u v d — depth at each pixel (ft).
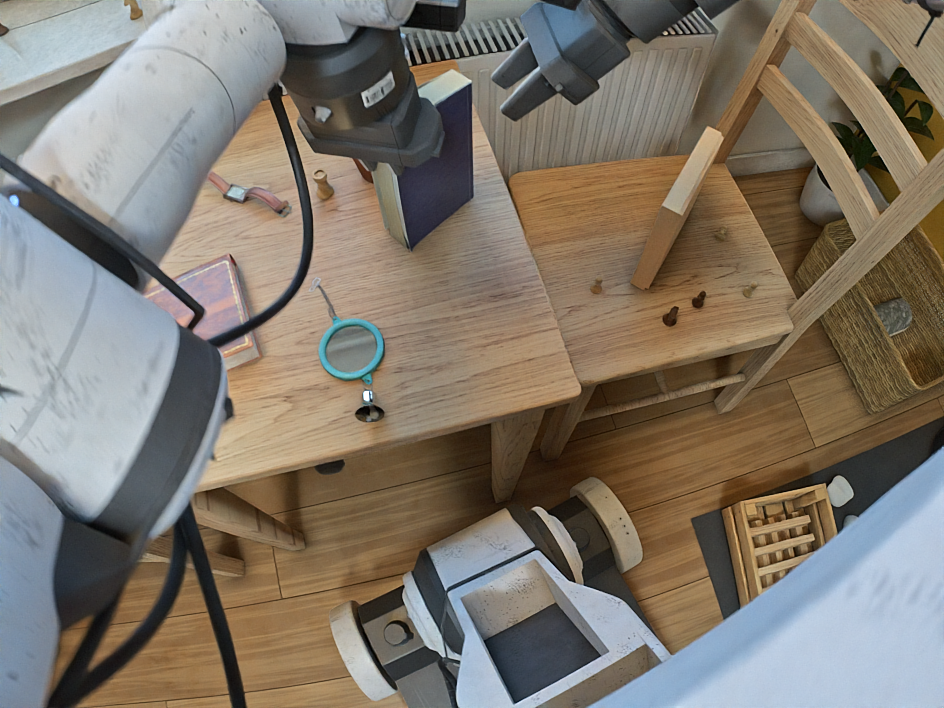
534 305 2.052
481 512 4.010
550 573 1.675
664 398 3.620
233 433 1.867
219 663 3.548
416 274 2.111
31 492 0.396
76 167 0.518
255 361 1.976
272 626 3.674
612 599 1.463
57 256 0.443
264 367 1.966
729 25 3.552
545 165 3.961
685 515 3.968
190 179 0.652
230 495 2.707
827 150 2.451
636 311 2.954
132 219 0.571
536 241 3.139
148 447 0.475
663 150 4.085
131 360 0.471
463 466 4.148
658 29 1.366
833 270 2.531
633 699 0.284
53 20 2.263
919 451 4.084
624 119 3.696
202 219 2.250
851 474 4.035
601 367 2.826
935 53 1.730
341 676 3.541
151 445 0.477
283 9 0.872
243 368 1.965
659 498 4.025
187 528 0.700
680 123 3.859
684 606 3.702
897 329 4.416
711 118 4.479
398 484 4.098
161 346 0.509
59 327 0.417
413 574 2.117
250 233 2.209
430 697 3.013
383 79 1.130
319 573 3.835
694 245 3.127
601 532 3.265
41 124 2.806
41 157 0.511
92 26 2.198
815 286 2.682
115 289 0.499
